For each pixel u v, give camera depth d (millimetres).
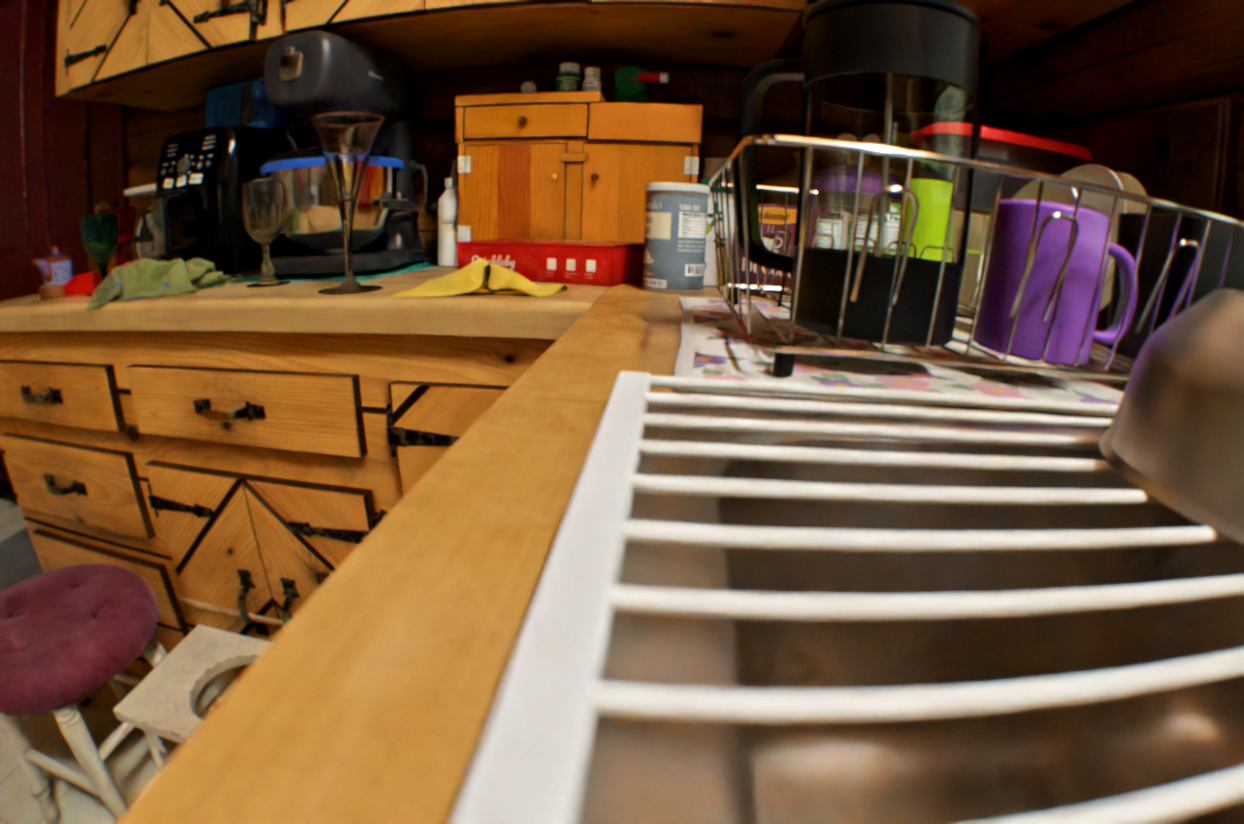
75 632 599
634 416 220
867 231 256
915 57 258
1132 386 182
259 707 88
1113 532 133
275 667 99
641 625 117
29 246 1297
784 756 285
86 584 712
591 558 126
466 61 1039
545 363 347
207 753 76
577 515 145
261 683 94
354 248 929
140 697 579
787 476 254
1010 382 329
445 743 88
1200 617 262
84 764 558
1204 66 389
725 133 1110
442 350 654
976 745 279
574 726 80
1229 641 252
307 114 817
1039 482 250
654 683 102
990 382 325
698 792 78
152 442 737
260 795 71
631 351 387
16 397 723
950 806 247
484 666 108
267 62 744
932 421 257
